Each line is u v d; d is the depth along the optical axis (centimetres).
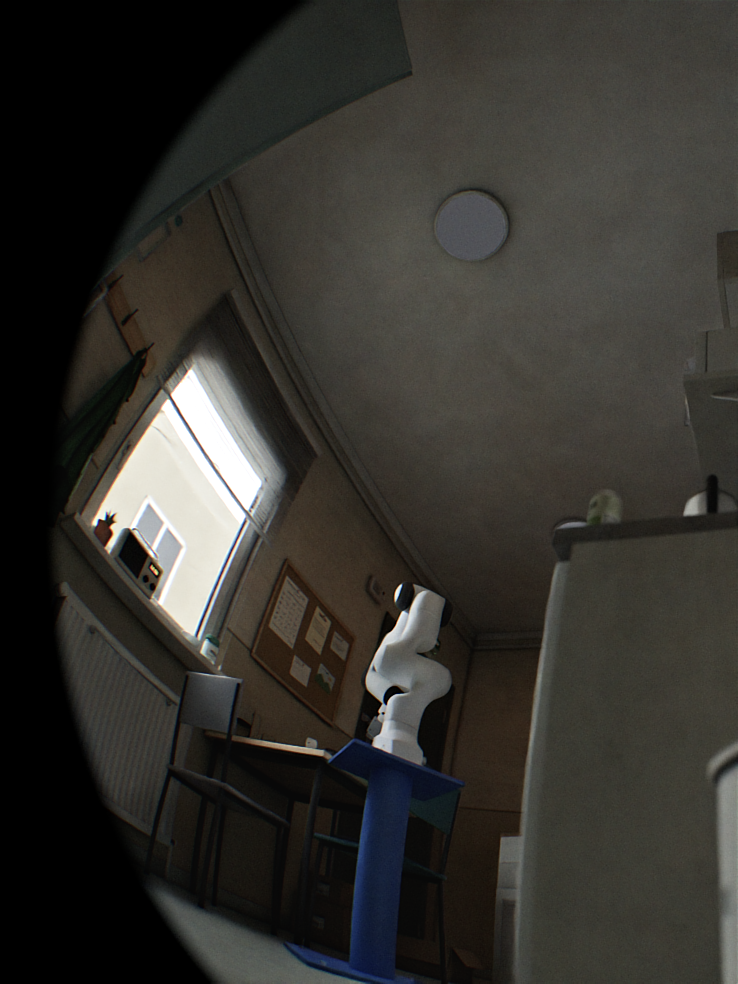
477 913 324.8
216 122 52.3
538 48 170.8
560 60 176.2
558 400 302.8
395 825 137.7
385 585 348.2
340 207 207.4
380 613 338.9
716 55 180.2
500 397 298.8
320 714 262.9
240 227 198.1
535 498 354.2
